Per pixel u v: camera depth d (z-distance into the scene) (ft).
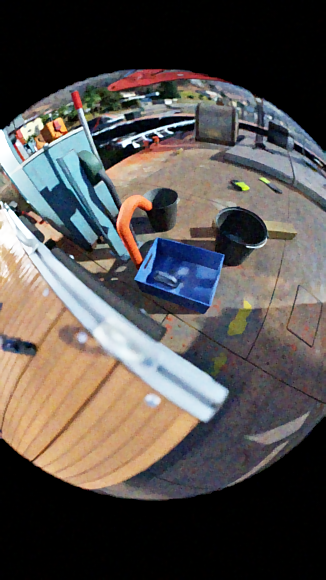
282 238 2.891
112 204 3.335
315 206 3.250
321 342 1.754
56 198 2.172
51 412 0.547
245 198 3.724
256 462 0.943
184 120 18.616
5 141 0.700
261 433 1.374
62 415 0.539
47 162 1.620
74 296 0.883
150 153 6.424
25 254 1.189
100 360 0.657
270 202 3.535
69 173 1.513
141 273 2.653
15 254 1.229
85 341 0.710
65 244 4.104
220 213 2.442
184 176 4.671
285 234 2.747
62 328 0.763
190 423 0.471
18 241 1.336
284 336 2.082
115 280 3.202
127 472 0.356
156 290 2.519
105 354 0.667
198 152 5.758
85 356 0.675
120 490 0.945
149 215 3.157
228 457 1.283
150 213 3.049
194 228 3.465
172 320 2.635
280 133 4.715
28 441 0.410
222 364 2.157
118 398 0.567
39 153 1.380
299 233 2.903
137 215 4.024
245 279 2.703
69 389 0.609
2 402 0.559
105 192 2.976
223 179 4.309
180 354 2.359
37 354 0.714
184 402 0.518
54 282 0.917
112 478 0.323
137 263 2.634
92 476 0.319
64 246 4.073
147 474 1.322
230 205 3.656
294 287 2.399
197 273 2.911
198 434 1.681
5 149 0.938
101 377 0.625
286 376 1.760
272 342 2.102
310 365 1.661
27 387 0.629
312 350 1.773
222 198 3.833
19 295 0.950
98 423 0.515
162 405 0.531
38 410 0.556
